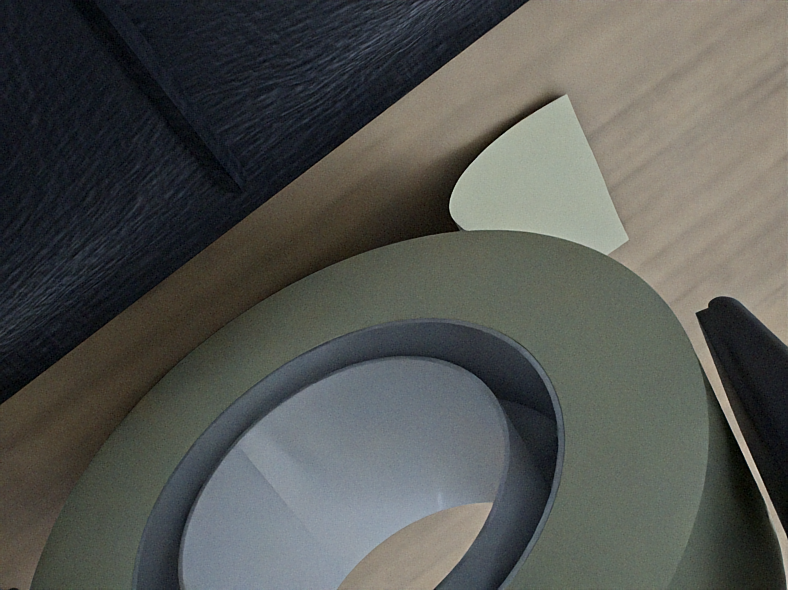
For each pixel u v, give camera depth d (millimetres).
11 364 98
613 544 83
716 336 93
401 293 110
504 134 121
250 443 107
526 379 103
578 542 84
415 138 118
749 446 98
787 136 135
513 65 119
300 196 116
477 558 88
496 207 123
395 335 109
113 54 87
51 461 118
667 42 124
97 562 103
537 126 122
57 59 84
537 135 122
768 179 137
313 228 118
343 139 100
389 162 118
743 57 129
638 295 98
